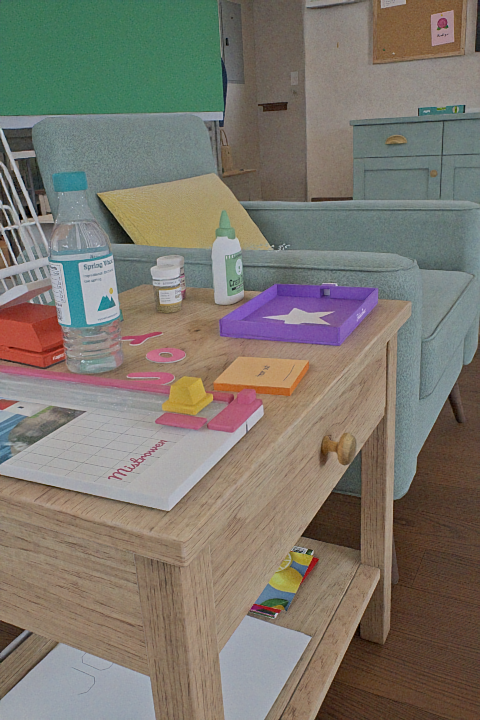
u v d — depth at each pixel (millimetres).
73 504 450
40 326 718
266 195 6580
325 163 3724
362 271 999
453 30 3207
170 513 433
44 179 1338
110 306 677
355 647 1054
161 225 1396
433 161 3031
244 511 525
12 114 1398
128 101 1708
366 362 728
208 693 492
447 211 1579
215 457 487
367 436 846
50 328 727
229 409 543
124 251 1215
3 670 854
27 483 482
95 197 1360
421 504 1432
